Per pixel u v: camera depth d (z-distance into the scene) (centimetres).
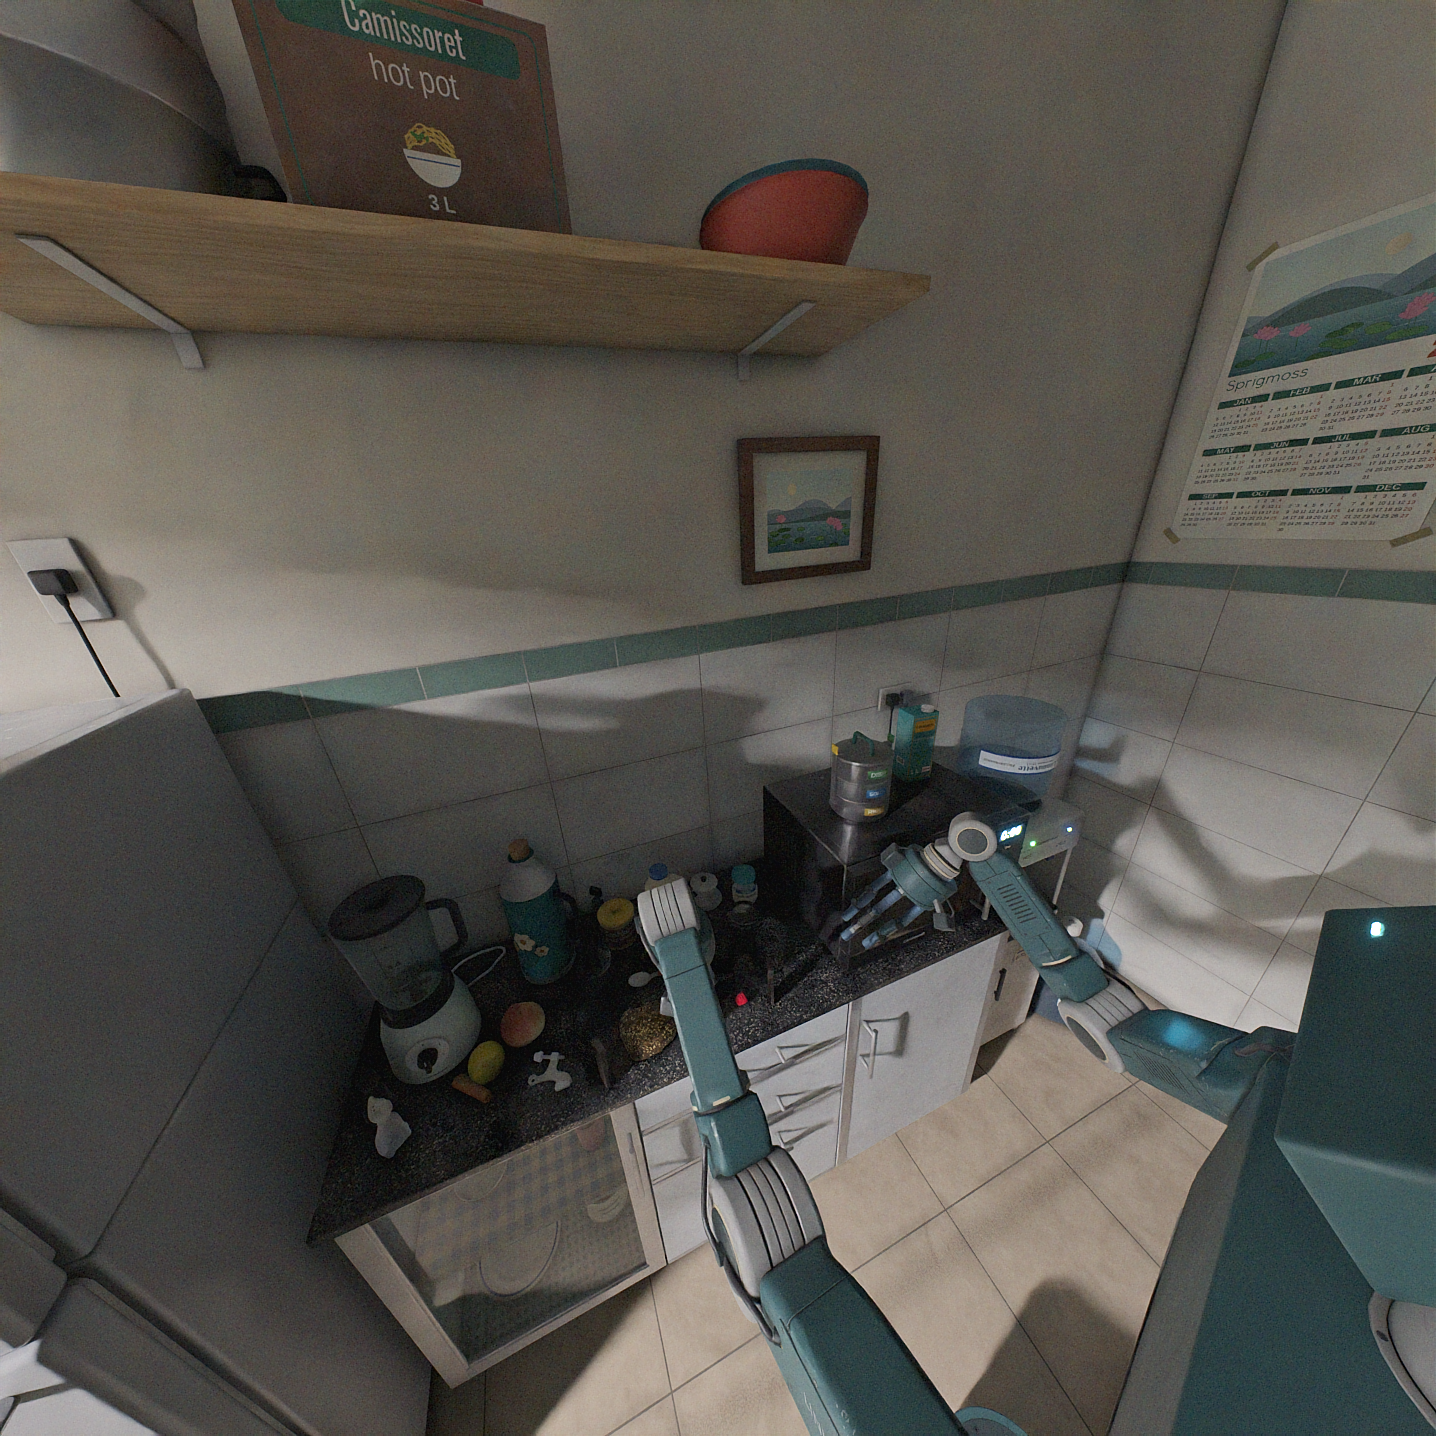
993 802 110.6
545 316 71.2
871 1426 29.4
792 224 67.2
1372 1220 16.9
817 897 108.5
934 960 106.2
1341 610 118.7
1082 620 159.3
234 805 82.6
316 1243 70.4
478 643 95.1
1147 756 163.8
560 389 85.2
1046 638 155.9
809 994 100.1
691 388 92.7
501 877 114.9
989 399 117.4
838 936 102.9
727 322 78.4
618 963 110.7
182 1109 61.0
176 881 67.4
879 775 101.6
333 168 49.5
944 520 125.2
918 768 120.3
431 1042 85.9
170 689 80.3
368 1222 72.6
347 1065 99.9
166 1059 60.3
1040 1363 104.3
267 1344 66.0
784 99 82.2
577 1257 117.6
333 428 76.2
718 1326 112.4
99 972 54.4
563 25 69.9
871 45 83.9
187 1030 64.1
